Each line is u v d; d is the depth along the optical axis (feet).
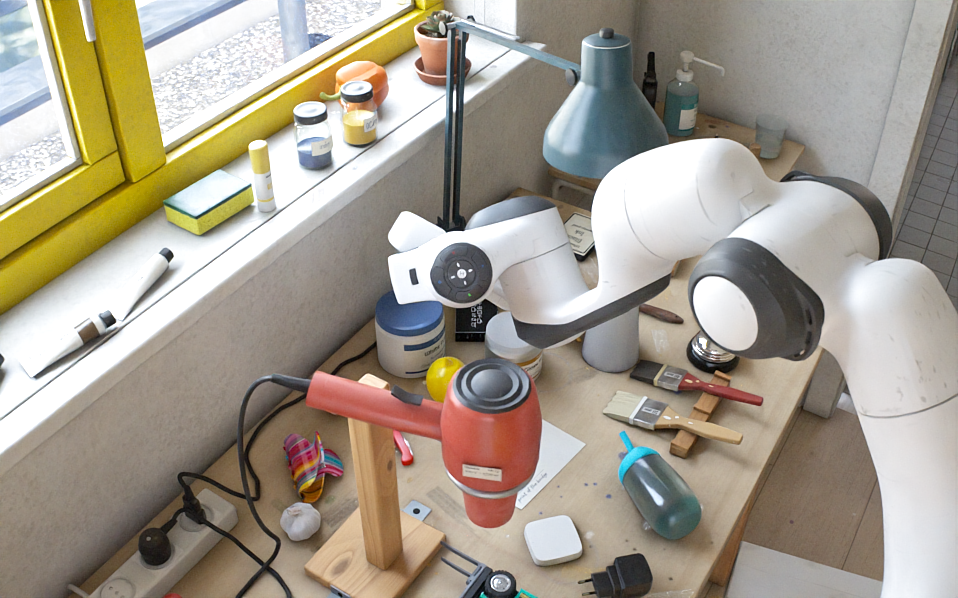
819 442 7.635
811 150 6.687
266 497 4.101
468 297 3.529
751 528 6.973
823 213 2.597
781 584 3.864
